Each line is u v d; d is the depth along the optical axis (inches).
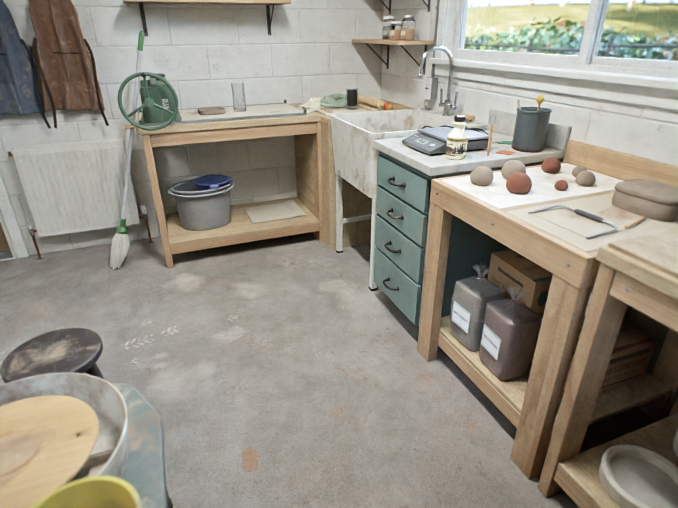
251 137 102.90
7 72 95.87
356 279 102.80
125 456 38.37
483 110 91.57
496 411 67.12
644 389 62.30
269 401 69.15
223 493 55.45
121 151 109.08
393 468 58.49
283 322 87.82
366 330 85.35
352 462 59.33
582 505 49.60
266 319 88.76
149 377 74.08
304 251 115.94
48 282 102.28
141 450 40.94
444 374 74.37
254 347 80.95
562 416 49.84
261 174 128.27
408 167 74.21
